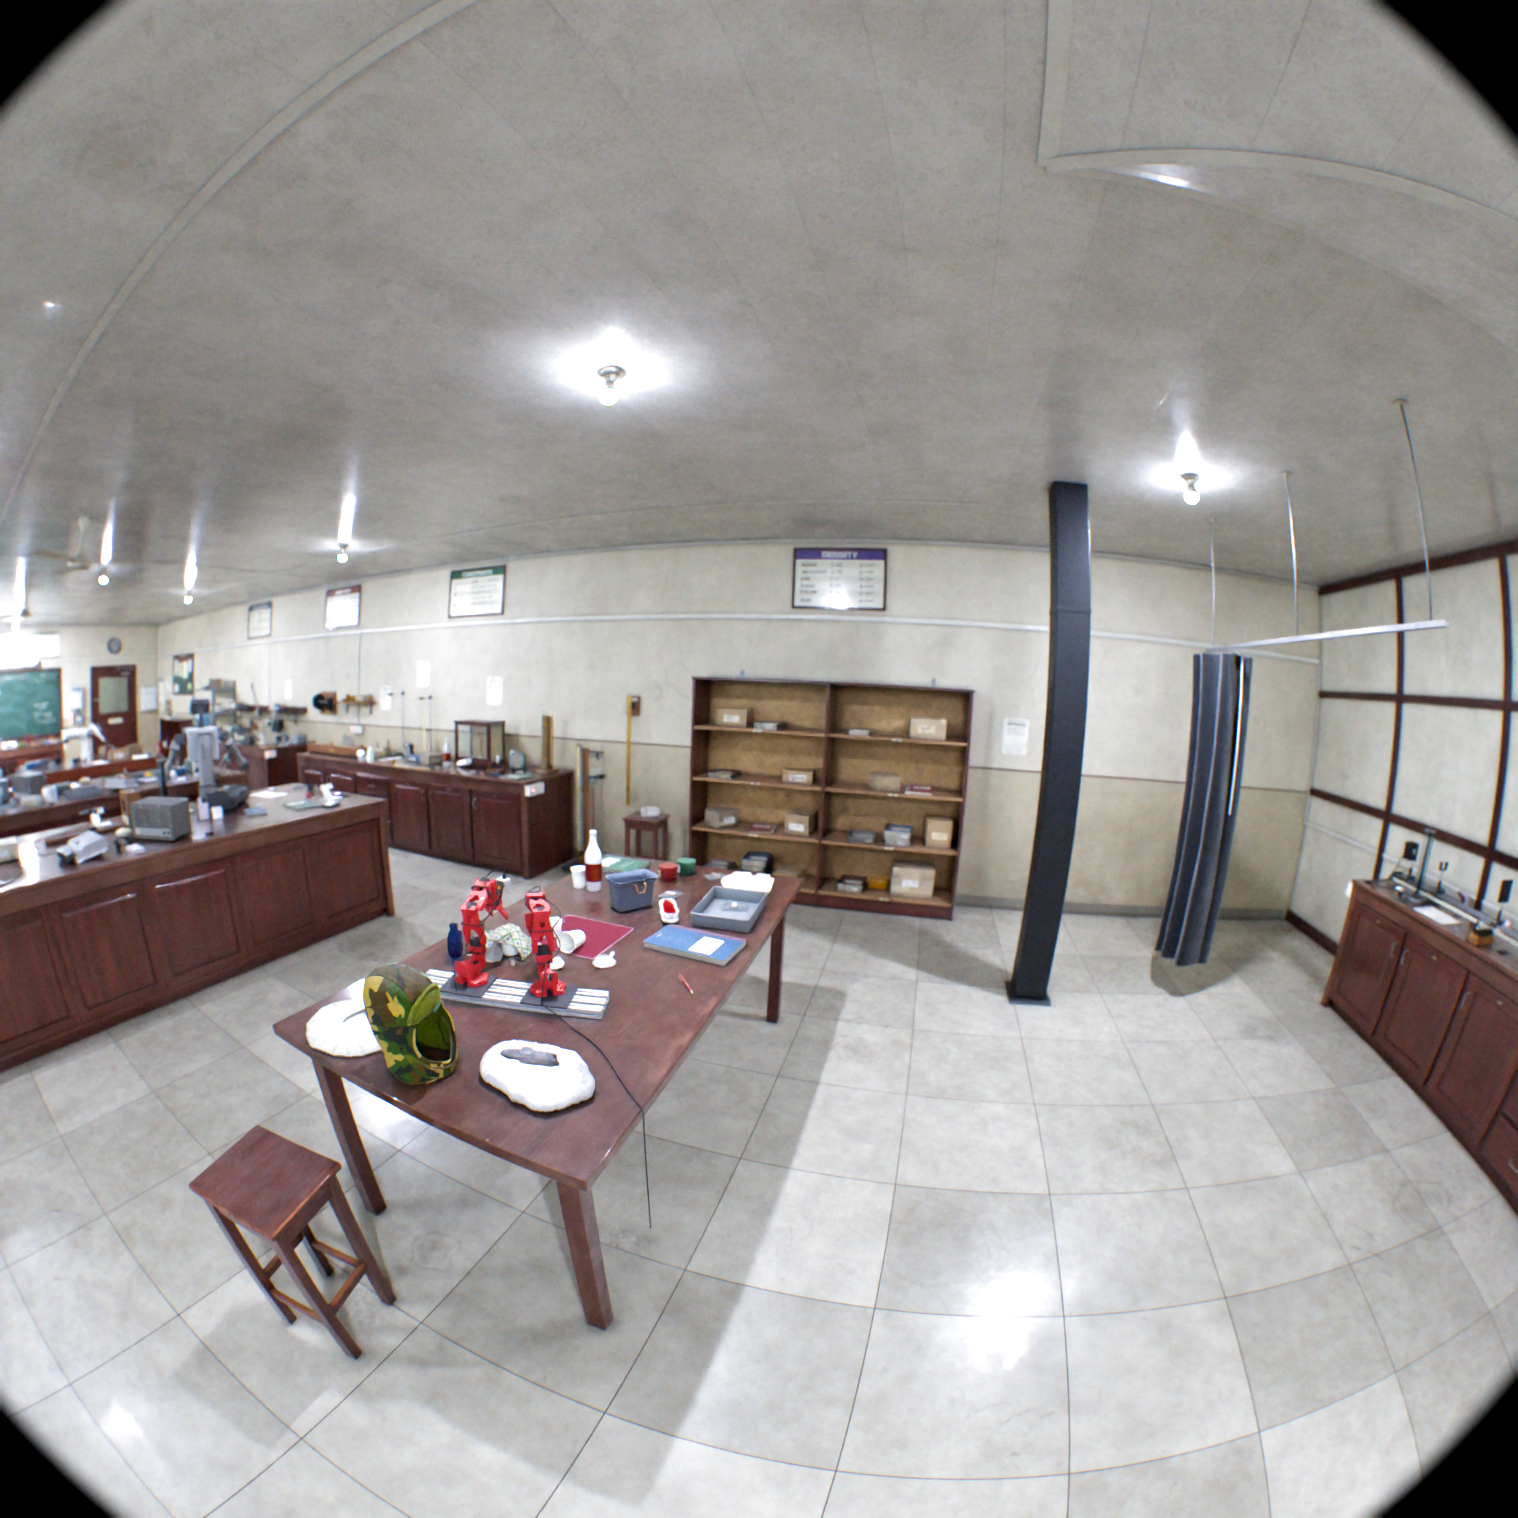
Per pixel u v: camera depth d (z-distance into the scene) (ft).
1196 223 2.639
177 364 4.172
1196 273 3.258
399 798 18.272
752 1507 2.103
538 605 18.948
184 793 12.945
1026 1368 3.267
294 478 9.203
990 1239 5.109
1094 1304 3.838
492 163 2.861
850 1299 4.480
